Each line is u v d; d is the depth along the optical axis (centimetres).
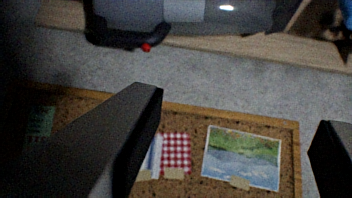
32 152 5.1
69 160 5.1
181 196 50.8
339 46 66.4
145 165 52.4
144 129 6.7
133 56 62.6
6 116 53.4
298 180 53.3
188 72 62.2
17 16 64.2
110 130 6.1
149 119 7.0
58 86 56.7
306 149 57.4
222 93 60.8
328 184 6.6
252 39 64.9
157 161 52.8
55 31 63.4
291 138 57.0
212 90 60.9
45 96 56.1
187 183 51.8
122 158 5.7
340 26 61.3
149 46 50.6
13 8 65.0
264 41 65.0
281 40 65.6
